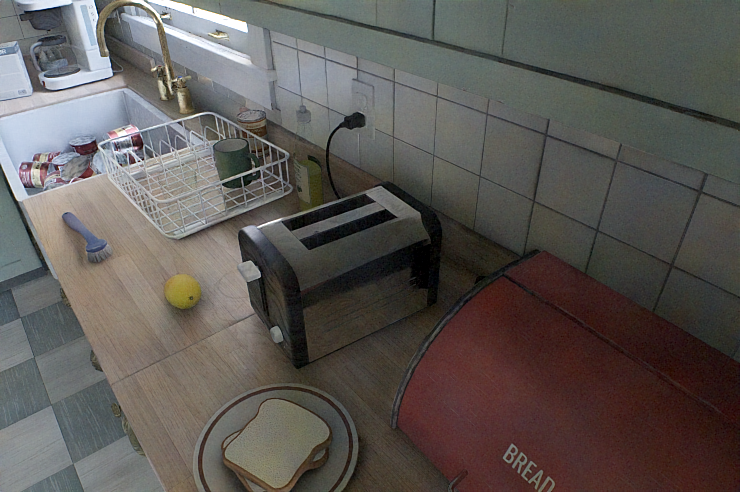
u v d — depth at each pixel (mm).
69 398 1854
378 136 1056
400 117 980
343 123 1038
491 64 381
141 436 681
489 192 874
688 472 447
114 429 1745
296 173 1099
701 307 652
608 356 548
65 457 1653
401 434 680
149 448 666
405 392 651
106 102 1927
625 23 294
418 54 435
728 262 604
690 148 292
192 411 714
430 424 621
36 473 1602
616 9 295
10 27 2351
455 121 873
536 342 578
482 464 562
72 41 2014
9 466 1621
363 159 1129
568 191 749
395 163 1046
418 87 911
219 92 1606
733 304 617
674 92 288
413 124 959
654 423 484
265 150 1382
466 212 937
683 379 513
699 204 607
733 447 452
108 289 939
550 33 334
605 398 514
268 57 1276
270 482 588
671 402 496
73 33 1961
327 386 749
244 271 715
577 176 728
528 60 355
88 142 1858
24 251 2274
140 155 1750
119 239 1075
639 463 468
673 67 283
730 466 440
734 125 273
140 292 931
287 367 780
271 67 1293
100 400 1847
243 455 618
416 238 772
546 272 663
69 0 1824
